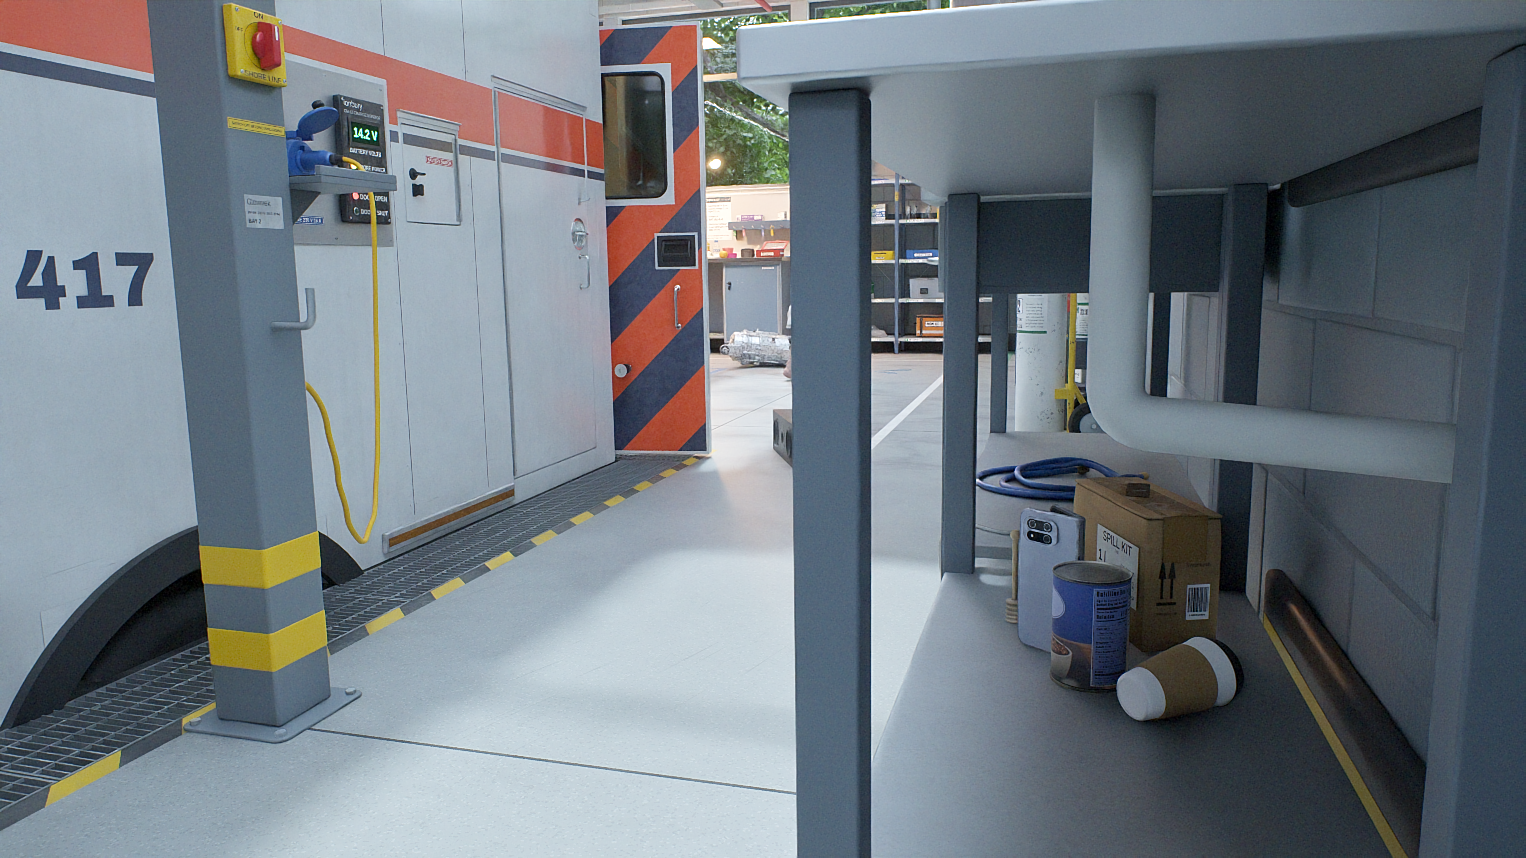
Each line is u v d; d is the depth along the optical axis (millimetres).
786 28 523
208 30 1518
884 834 756
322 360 2438
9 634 1719
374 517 2193
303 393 1709
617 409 4144
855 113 549
